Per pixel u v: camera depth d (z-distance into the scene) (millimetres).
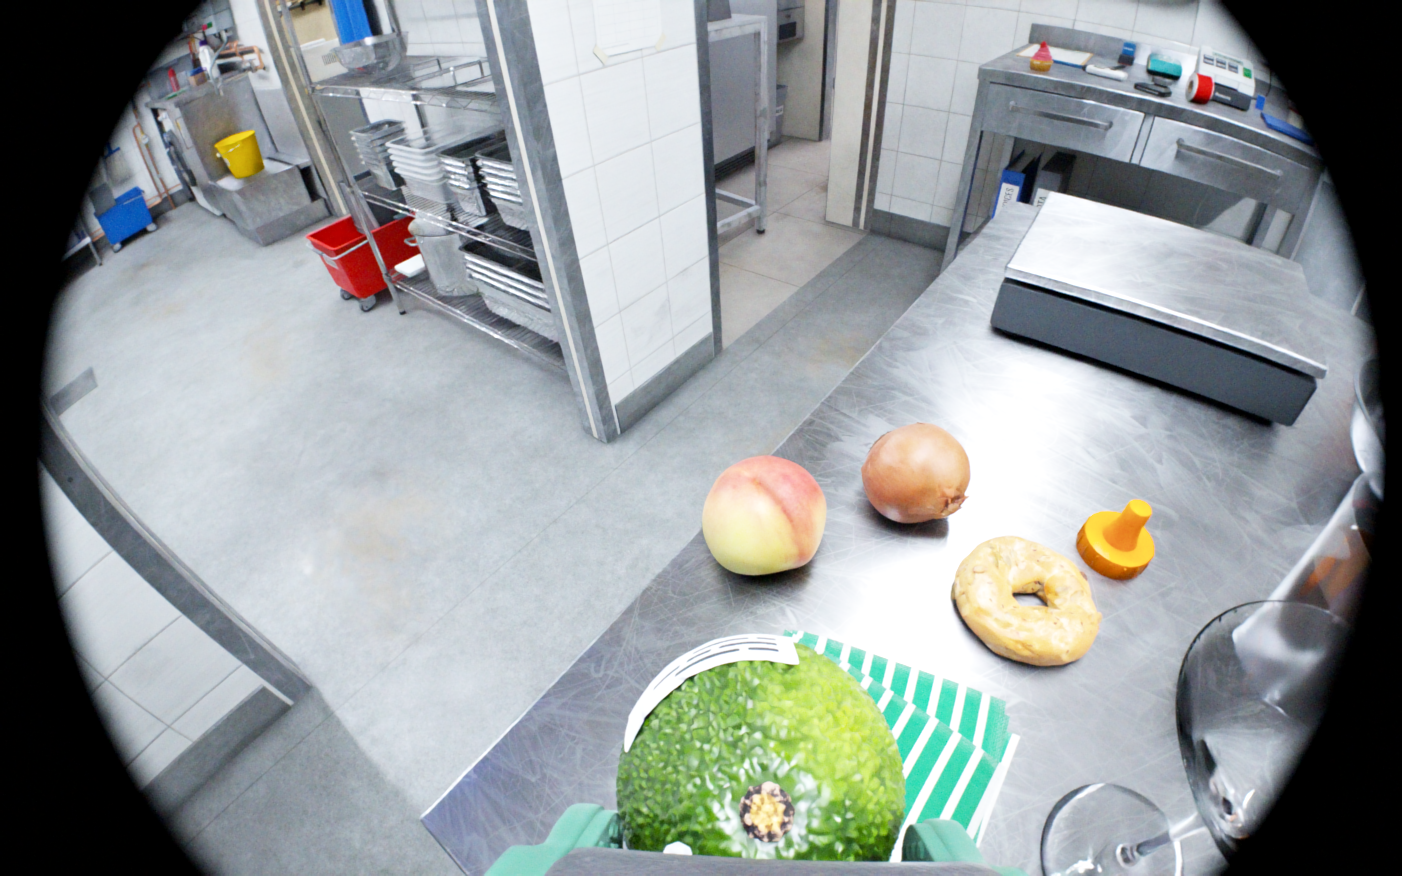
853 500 450
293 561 1531
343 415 1983
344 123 3274
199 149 3051
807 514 362
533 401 1979
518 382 2061
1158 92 1370
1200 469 451
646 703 135
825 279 2475
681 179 1591
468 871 280
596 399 1681
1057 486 448
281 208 3156
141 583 876
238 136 3115
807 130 3839
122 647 870
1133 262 542
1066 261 545
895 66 2261
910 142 2417
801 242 2738
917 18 2096
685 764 103
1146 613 364
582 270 1441
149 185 3818
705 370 2056
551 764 321
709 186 1696
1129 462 462
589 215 1387
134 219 3548
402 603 1426
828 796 91
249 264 3022
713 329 2027
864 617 379
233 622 1049
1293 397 447
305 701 1239
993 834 281
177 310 2708
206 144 3070
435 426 1912
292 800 1078
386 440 1875
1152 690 327
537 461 1769
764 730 102
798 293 2403
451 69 1508
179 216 3871
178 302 2775
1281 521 406
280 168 3148
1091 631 334
